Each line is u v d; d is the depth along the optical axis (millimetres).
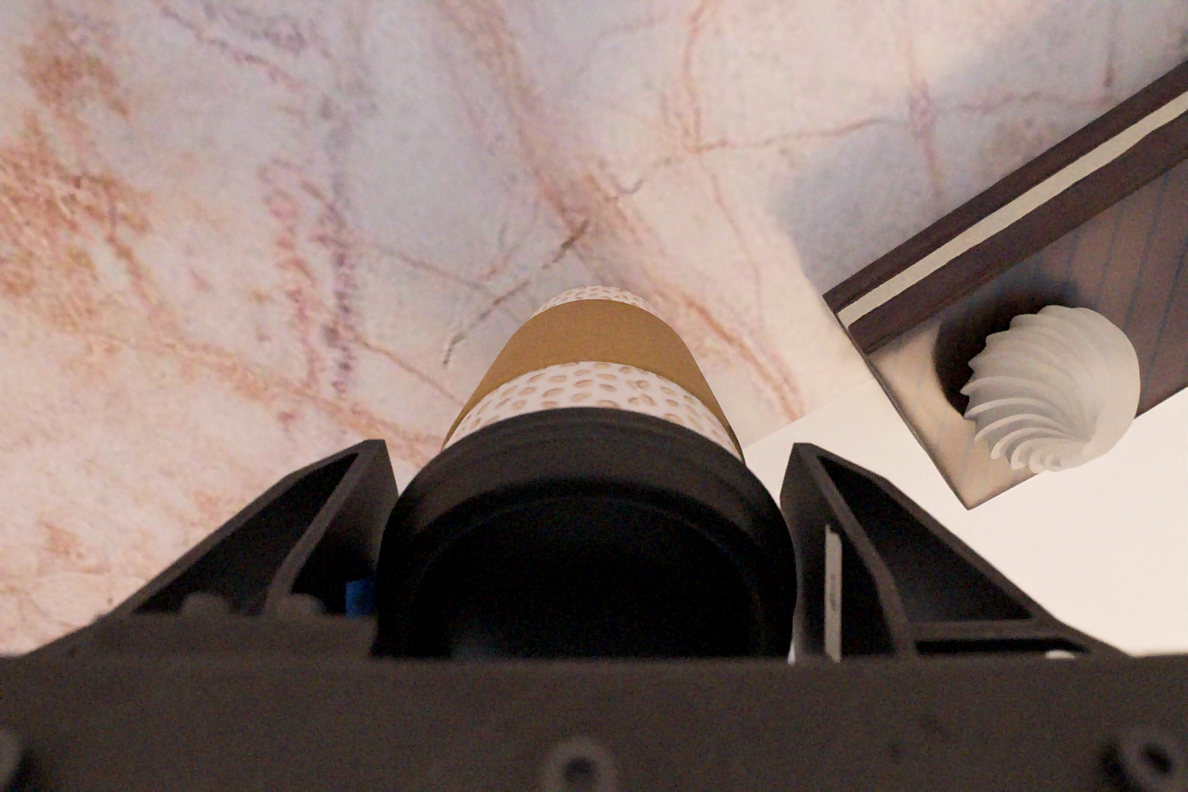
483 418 118
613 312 162
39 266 196
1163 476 228
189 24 172
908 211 192
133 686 52
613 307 166
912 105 181
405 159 186
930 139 184
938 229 188
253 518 103
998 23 173
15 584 240
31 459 221
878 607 85
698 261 197
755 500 107
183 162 185
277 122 182
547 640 107
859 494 115
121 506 228
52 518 230
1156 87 175
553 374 126
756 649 109
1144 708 53
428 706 52
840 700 53
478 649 109
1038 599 248
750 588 104
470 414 130
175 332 204
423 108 181
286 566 86
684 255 196
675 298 201
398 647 107
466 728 51
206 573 99
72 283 198
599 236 194
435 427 217
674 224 193
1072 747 51
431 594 108
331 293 200
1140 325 161
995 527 236
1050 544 239
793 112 182
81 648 58
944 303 160
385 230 193
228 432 217
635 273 198
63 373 209
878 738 51
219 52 175
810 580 112
